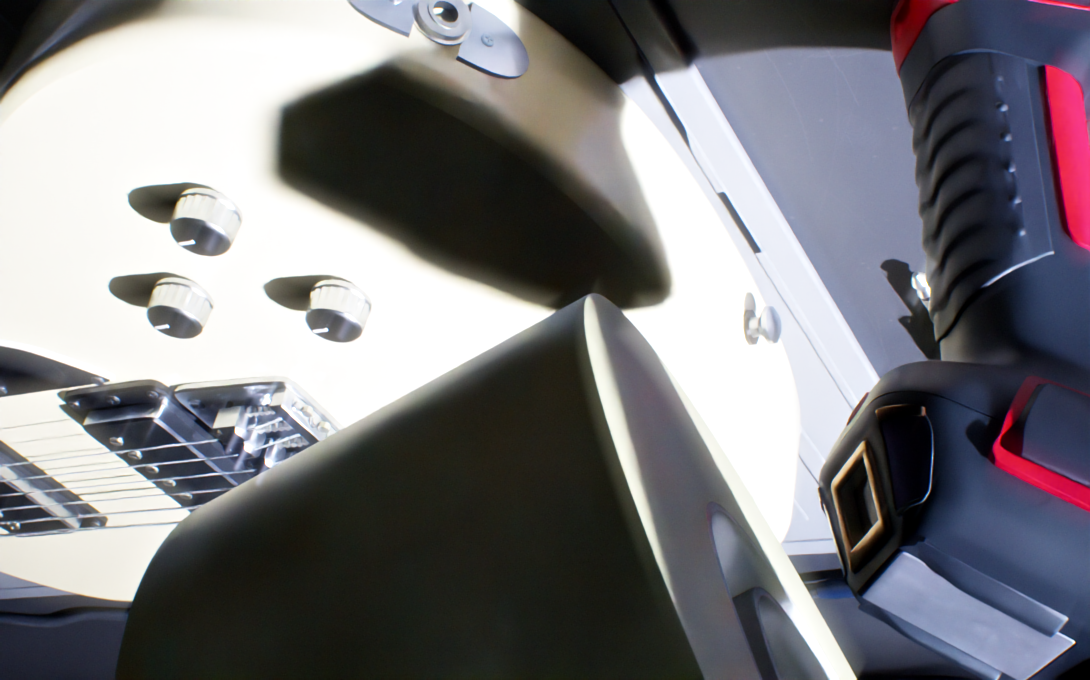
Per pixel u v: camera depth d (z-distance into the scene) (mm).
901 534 293
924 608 305
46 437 607
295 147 428
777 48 430
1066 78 357
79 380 559
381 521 53
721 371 480
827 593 678
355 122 414
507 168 418
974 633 303
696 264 462
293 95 410
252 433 545
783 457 527
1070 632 289
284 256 473
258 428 550
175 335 497
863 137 453
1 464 621
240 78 408
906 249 491
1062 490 283
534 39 423
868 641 732
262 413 540
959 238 337
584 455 50
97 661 969
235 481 586
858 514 316
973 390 296
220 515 61
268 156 434
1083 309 324
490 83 407
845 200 477
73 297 516
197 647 53
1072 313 323
